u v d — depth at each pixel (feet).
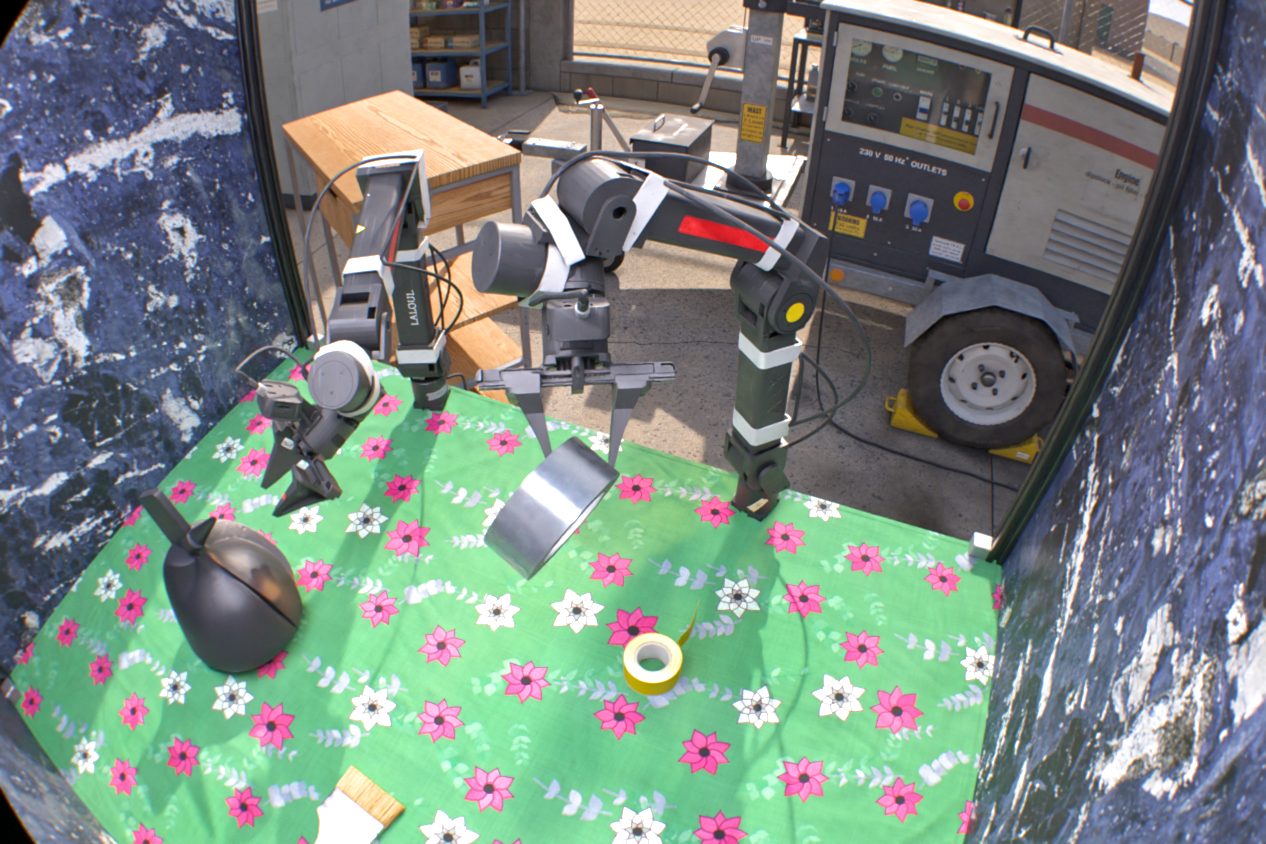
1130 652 1.474
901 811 2.177
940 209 7.206
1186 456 1.479
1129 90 5.614
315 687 2.416
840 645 2.754
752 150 8.958
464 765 2.264
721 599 2.916
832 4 6.053
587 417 8.088
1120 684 1.459
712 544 3.138
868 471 7.654
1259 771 0.708
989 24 7.557
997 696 2.442
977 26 6.897
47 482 2.284
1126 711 1.361
